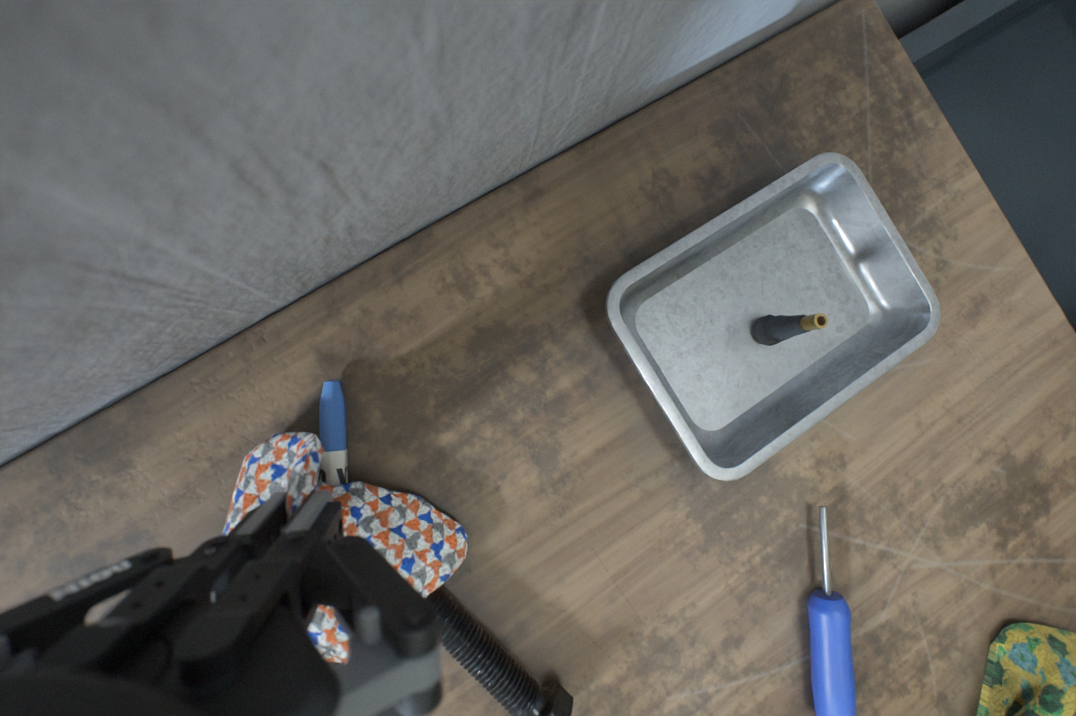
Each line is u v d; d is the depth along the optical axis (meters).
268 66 0.118
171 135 0.120
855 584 0.300
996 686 0.304
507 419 0.278
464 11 0.139
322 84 0.134
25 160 0.104
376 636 0.135
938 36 0.456
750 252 0.301
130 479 0.249
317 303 0.268
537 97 0.215
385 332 0.272
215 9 0.098
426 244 0.278
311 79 0.130
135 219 0.140
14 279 0.135
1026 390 0.327
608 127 0.299
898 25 0.564
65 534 0.244
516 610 0.272
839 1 0.327
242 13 0.102
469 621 0.254
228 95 0.119
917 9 0.540
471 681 0.266
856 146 0.321
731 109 0.310
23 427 0.223
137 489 0.250
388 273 0.274
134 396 0.252
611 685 0.276
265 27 0.108
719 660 0.286
